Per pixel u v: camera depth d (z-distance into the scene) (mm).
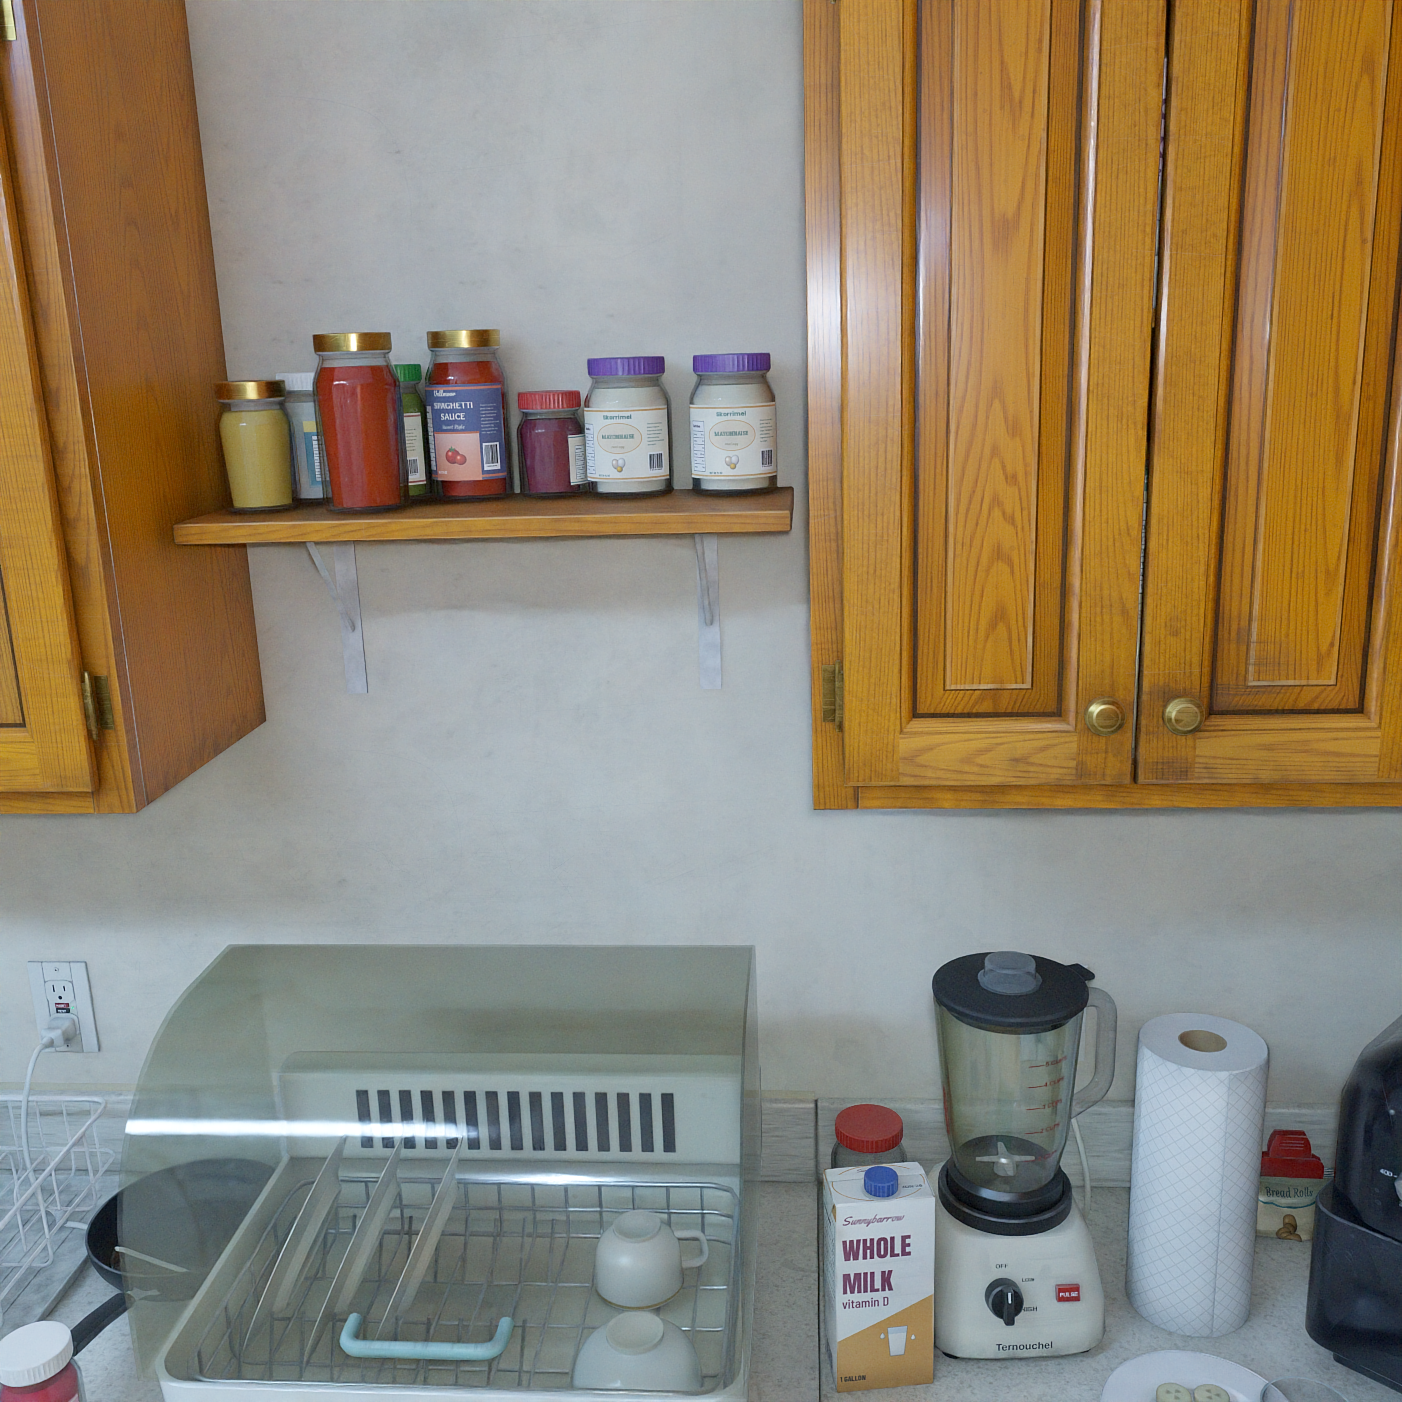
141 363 1247
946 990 1286
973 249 1040
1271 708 1120
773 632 1455
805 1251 1475
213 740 1387
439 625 1481
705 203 1354
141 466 1245
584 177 1356
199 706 1357
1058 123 1020
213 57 1355
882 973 1542
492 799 1525
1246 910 1492
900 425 1076
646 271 1374
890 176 1031
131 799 1225
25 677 1183
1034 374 1060
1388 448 1061
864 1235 1237
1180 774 1128
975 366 1061
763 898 1530
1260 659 1101
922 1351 1273
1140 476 1072
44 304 1122
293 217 1387
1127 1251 1386
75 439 1148
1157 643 1103
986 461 1078
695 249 1365
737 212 1354
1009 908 1512
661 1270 1298
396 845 1548
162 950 1603
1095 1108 1544
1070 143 1026
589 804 1518
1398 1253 1202
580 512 1255
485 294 1391
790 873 1521
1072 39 1008
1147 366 1052
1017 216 1032
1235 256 1033
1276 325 1038
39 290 1120
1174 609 1095
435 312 1399
